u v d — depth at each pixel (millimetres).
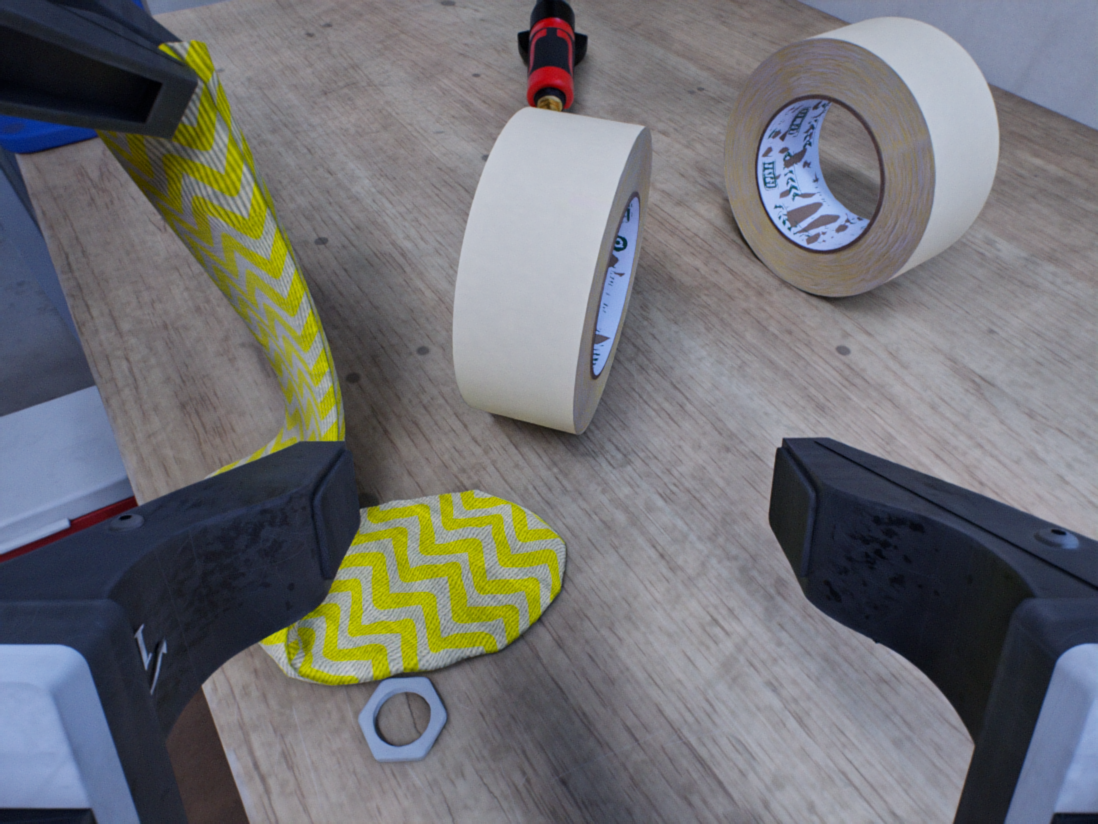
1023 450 333
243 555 101
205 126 201
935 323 391
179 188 215
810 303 400
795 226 401
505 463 322
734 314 393
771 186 402
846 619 107
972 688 90
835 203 416
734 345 376
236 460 320
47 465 1045
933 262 428
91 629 58
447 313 389
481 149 504
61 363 1387
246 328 377
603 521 303
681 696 255
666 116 542
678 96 565
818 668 263
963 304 403
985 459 329
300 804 230
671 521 304
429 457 323
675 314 392
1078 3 526
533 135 257
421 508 294
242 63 588
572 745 243
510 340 255
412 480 315
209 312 385
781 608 278
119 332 373
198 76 193
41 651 55
